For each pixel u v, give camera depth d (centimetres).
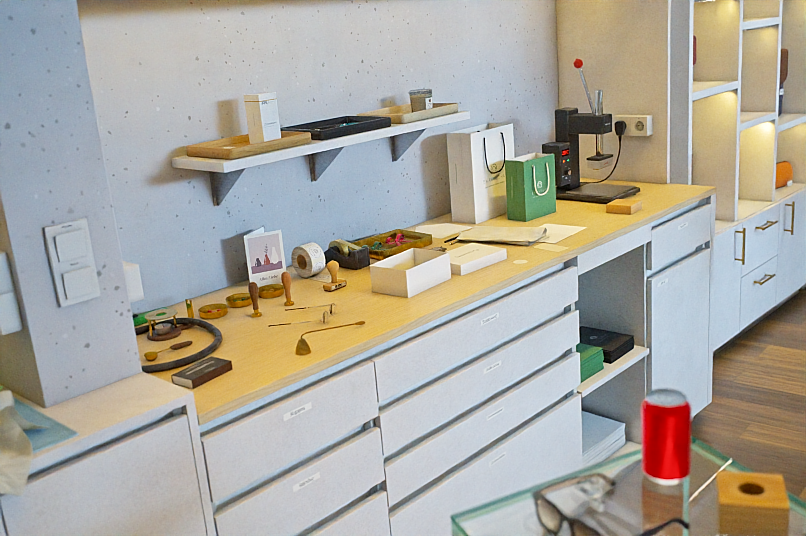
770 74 404.9
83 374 164.5
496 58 316.4
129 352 170.9
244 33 236.1
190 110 227.1
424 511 216.7
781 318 435.8
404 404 205.6
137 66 214.6
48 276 156.9
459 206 292.3
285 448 180.1
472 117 311.0
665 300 297.6
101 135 210.3
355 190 274.1
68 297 158.9
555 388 253.6
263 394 173.8
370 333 197.5
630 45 321.4
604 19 325.8
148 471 156.8
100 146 160.8
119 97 212.3
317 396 184.7
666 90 316.3
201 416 163.6
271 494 179.0
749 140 419.5
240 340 200.0
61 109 154.5
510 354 234.6
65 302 158.9
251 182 244.5
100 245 163.4
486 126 303.6
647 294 290.9
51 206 155.6
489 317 225.4
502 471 239.5
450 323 215.9
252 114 228.5
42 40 150.5
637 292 292.1
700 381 328.0
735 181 385.2
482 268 239.7
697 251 320.1
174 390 162.7
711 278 322.6
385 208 285.0
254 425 173.2
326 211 266.4
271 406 177.3
